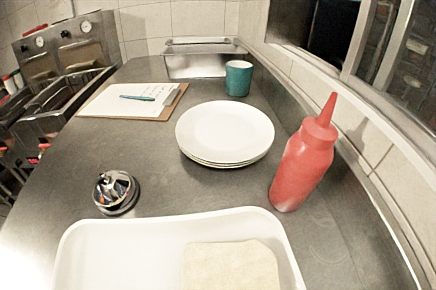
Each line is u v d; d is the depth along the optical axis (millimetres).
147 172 292
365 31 207
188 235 211
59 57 651
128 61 827
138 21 776
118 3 680
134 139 356
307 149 172
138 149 334
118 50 826
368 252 158
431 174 118
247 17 696
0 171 838
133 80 611
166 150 337
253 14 612
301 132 178
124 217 223
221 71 625
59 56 648
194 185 280
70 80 747
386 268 125
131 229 199
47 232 172
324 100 287
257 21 579
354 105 218
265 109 477
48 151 301
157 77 631
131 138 358
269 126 357
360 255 170
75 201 226
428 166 127
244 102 500
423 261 95
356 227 186
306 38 981
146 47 884
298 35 508
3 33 486
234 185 285
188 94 523
